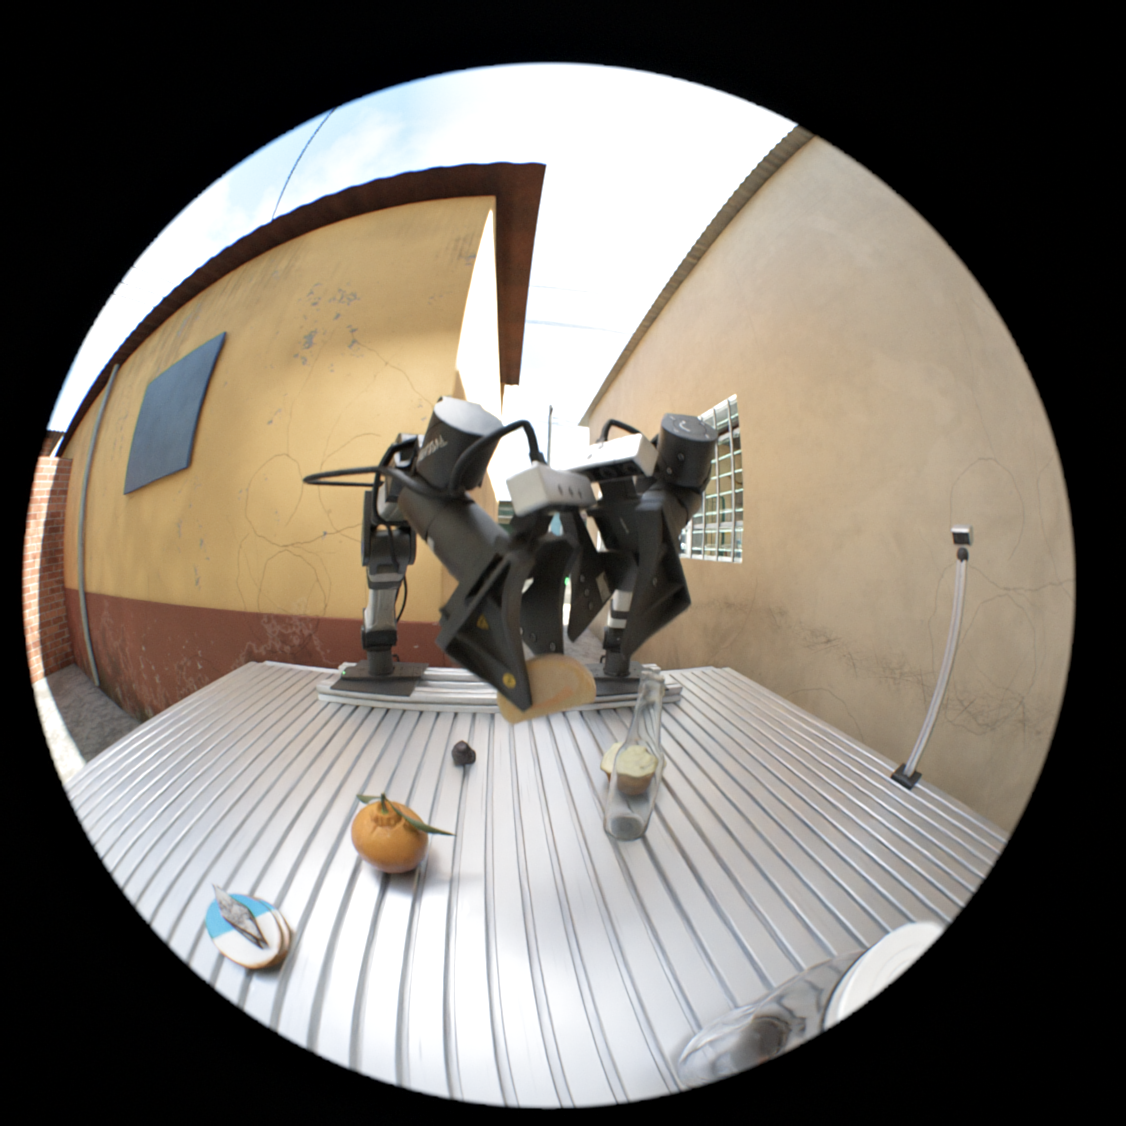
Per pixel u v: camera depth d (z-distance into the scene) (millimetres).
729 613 1525
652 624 270
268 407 778
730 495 4855
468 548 240
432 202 690
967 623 318
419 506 252
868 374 545
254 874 149
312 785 346
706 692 776
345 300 753
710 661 1672
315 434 828
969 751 209
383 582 528
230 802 234
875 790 270
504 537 218
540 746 551
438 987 106
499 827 346
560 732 602
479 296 1012
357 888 201
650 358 2287
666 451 278
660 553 244
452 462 218
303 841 238
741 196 556
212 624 821
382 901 202
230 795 246
